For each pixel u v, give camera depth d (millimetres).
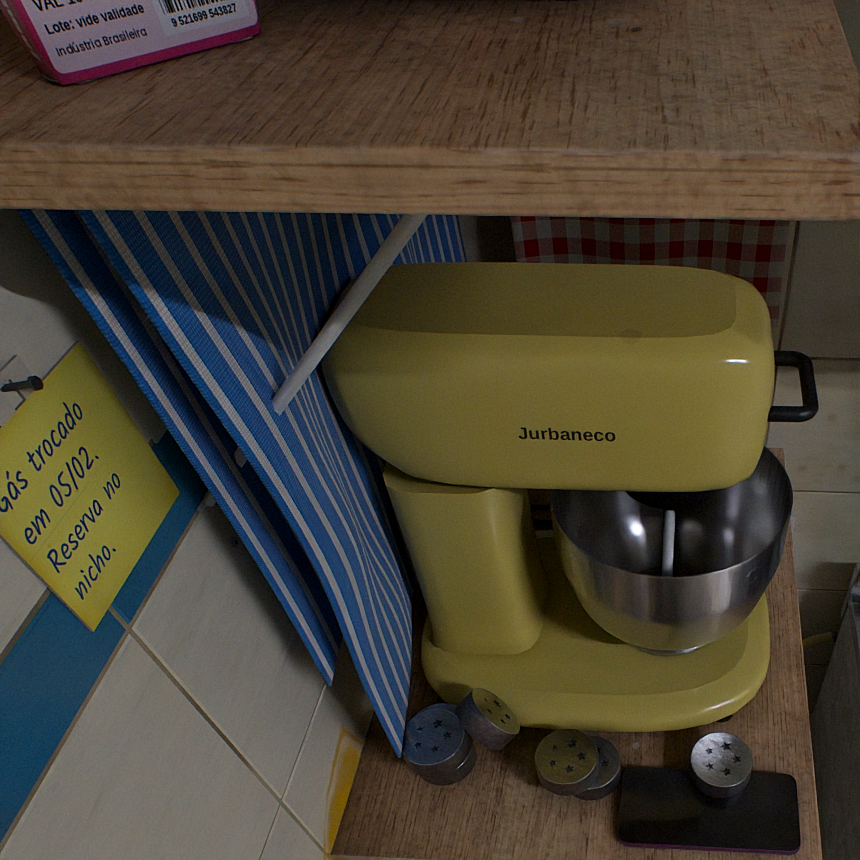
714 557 742
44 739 340
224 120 219
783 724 707
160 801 420
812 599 1227
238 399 363
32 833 335
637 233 733
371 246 549
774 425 964
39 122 220
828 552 1140
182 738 437
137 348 339
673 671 699
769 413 511
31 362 325
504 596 656
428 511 579
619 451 514
